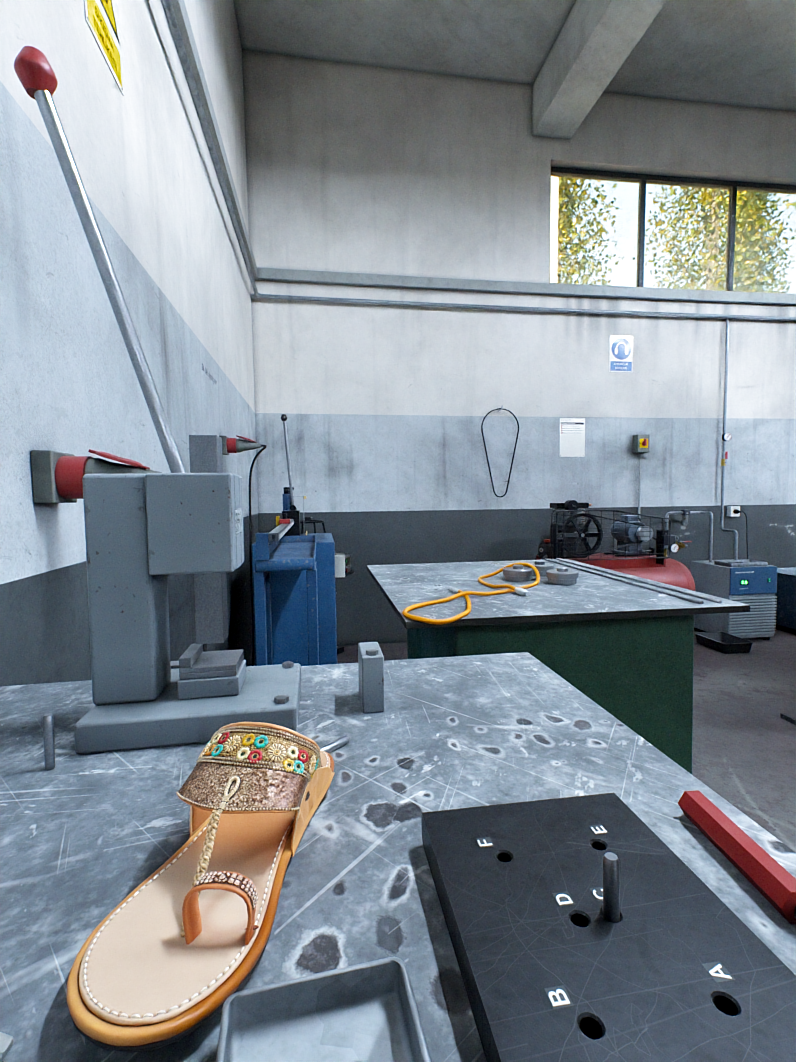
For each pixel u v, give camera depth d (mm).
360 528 3925
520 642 939
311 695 629
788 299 4323
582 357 4125
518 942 256
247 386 3379
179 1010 225
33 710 599
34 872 341
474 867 306
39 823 392
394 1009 244
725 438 4272
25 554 796
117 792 430
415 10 3339
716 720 2608
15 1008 253
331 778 422
